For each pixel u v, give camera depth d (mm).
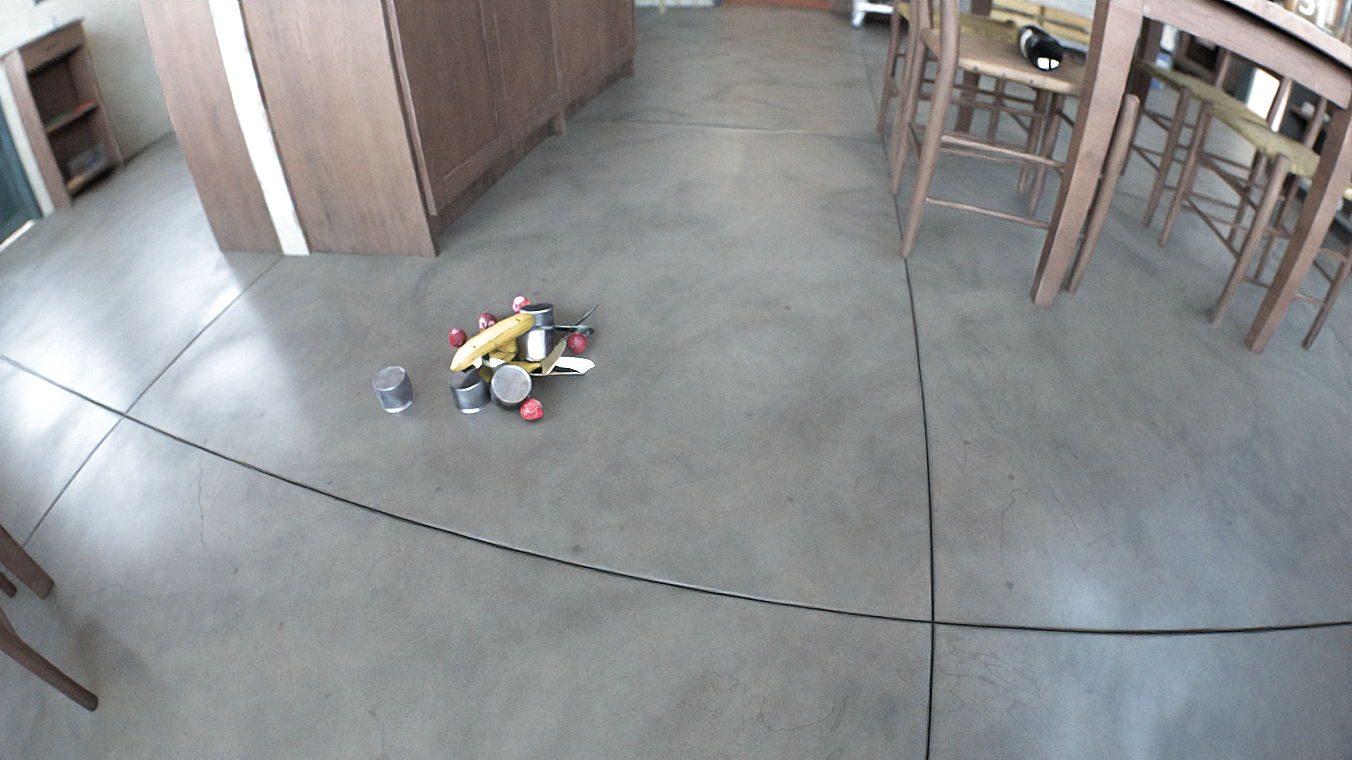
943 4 871
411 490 810
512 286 1187
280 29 956
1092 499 748
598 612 674
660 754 546
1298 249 799
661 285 1170
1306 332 1047
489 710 580
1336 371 924
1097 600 628
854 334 1045
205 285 1299
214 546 718
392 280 1233
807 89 2242
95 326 1206
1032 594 650
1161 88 3460
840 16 3989
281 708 552
